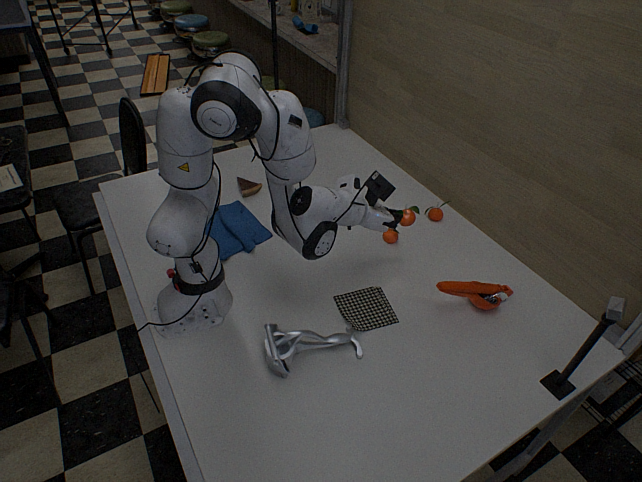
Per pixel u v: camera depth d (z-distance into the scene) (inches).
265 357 43.64
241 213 60.26
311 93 145.11
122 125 89.30
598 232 44.74
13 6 137.72
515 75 47.11
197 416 38.95
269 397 40.48
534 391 41.67
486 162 54.58
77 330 87.27
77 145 140.08
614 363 44.23
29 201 72.23
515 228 54.00
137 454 69.92
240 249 55.09
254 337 45.38
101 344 85.00
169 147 32.76
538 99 45.70
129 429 72.86
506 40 46.68
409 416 39.49
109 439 71.55
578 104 42.24
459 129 56.70
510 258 55.33
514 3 44.54
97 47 206.88
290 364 42.69
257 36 170.35
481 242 57.47
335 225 39.87
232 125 28.98
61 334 86.46
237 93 28.54
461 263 54.42
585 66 40.53
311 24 135.35
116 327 88.07
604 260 45.18
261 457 36.48
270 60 166.52
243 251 54.95
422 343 45.39
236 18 184.22
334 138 77.05
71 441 71.15
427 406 40.25
